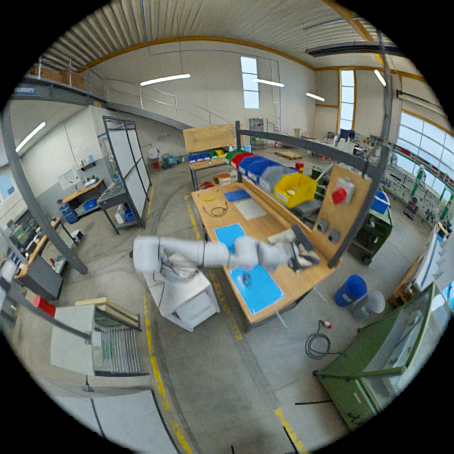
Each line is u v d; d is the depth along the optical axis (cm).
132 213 253.9
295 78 530.8
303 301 134.6
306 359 82.9
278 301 65.6
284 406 47.7
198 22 183.7
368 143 465.3
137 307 140.9
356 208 51.2
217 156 299.7
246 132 124.3
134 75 330.7
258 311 62.8
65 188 292.8
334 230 66.8
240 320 129.4
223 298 151.7
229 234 108.8
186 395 65.0
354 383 23.4
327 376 50.2
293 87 570.9
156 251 39.4
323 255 83.5
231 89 520.3
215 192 164.6
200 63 393.3
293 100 629.0
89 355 38.0
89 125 239.2
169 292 87.9
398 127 241.3
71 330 36.7
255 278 78.3
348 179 49.1
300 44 271.4
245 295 70.7
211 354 101.9
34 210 82.2
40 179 216.7
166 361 93.2
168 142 592.1
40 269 102.7
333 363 62.7
